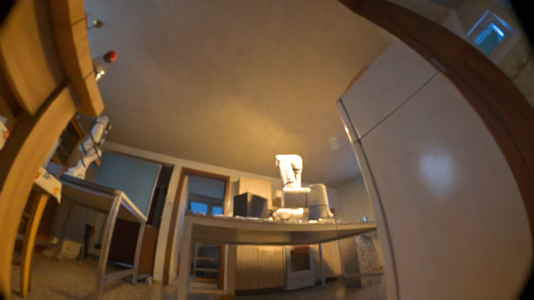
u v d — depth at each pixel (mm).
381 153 705
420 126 530
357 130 874
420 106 532
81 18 99
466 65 270
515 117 132
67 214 1337
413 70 561
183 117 2075
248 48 1371
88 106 199
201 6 1010
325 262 2604
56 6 59
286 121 2195
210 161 3008
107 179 1900
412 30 460
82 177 1043
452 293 246
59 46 102
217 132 2354
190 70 1521
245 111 2040
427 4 389
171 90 1704
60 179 830
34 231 369
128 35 1082
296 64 1511
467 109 336
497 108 189
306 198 1183
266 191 2965
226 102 1910
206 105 1932
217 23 1152
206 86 1705
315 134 2416
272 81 1685
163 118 2061
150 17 1001
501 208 189
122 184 1988
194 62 1451
